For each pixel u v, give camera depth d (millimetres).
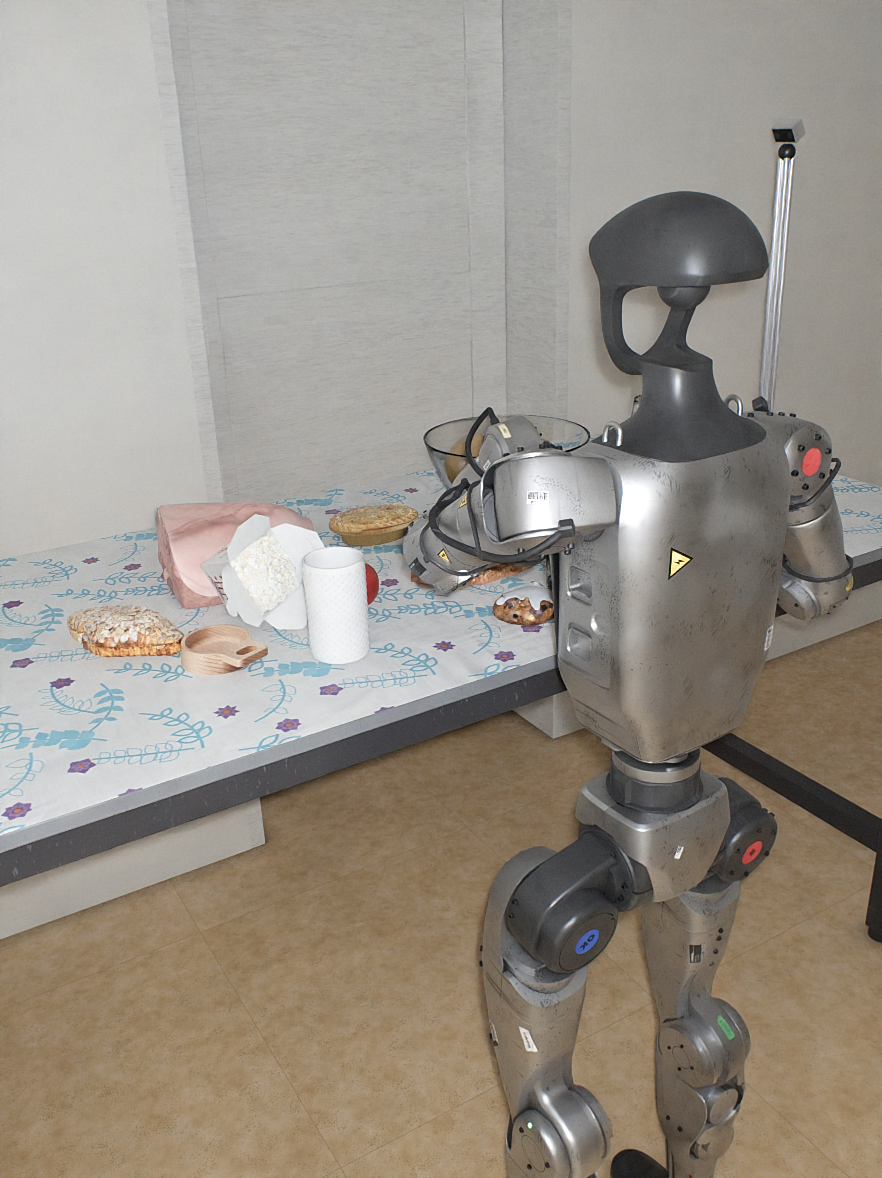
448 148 2173
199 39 1860
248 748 1064
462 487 1011
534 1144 1144
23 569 1539
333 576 1179
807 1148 1541
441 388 2349
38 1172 1546
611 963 1904
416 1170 1532
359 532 1549
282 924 2029
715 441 877
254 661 1204
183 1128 1610
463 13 2093
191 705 1149
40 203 1643
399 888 2116
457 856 2204
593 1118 1153
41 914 2042
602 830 1053
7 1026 1810
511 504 851
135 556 1572
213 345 2045
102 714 1137
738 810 1133
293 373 2156
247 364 2092
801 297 2571
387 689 1168
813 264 2557
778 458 920
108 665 1244
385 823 2318
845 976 1853
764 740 2577
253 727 1102
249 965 1930
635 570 869
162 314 1796
